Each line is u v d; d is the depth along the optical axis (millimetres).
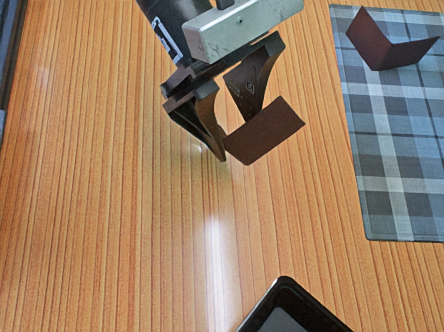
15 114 501
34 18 573
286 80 564
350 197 492
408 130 542
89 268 427
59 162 478
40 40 556
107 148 492
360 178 502
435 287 452
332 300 435
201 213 466
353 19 581
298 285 395
